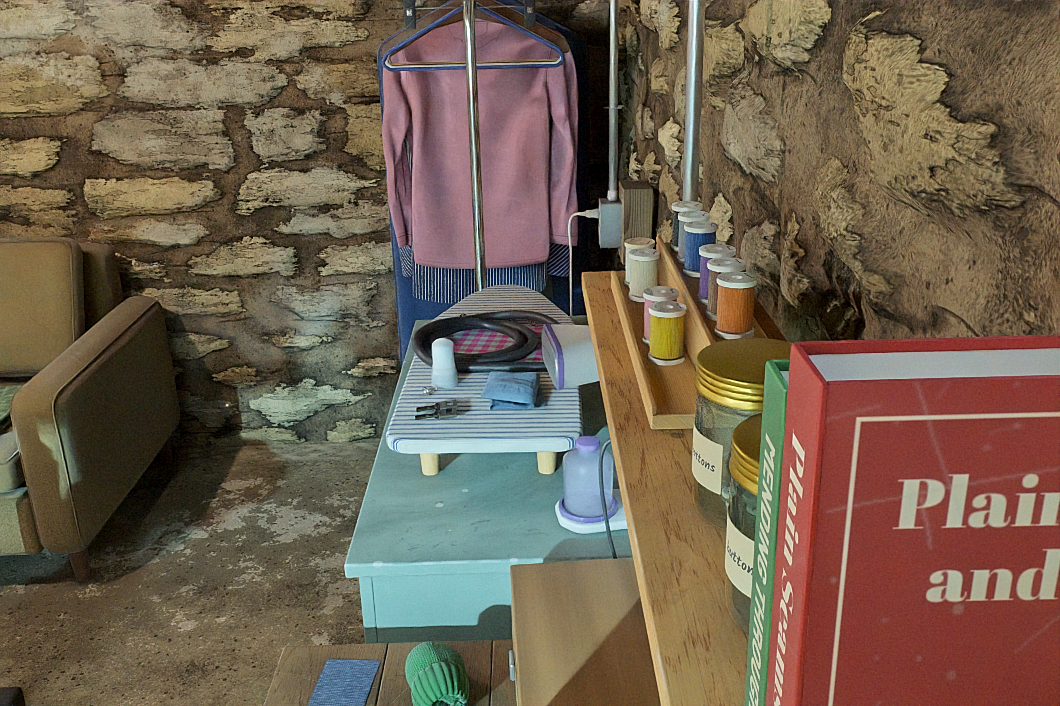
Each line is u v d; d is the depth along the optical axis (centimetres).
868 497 24.7
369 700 123.4
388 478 157.5
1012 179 57.7
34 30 306.4
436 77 248.8
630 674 107.3
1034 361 25.3
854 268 80.5
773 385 28.1
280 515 311.1
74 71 310.8
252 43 308.5
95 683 240.6
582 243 301.6
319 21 306.8
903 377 24.6
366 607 139.8
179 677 241.6
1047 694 26.9
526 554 136.5
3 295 298.7
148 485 331.4
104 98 314.8
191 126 317.4
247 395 352.3
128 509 317.0
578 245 301.7
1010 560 25.4
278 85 313.3
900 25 73.0
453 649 124.2
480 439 147.5
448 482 155.9
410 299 306.7
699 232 88.9
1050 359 25.4
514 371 170.2
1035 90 54.9
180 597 272.1
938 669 26.6
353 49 310.9
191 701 233.7
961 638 26.2
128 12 303.9
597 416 177.0
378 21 307.6
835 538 25.1
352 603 267.4
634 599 119.7
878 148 74.5
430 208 257.1
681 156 182.8
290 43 307.6
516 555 136.3
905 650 26.3
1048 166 54.8
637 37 245.9
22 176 320.9
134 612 266.4
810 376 24.4
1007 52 58.4
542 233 259.5
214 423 354.4
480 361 172.2
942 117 64.4
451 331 187.9
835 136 92.5
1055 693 26.9
